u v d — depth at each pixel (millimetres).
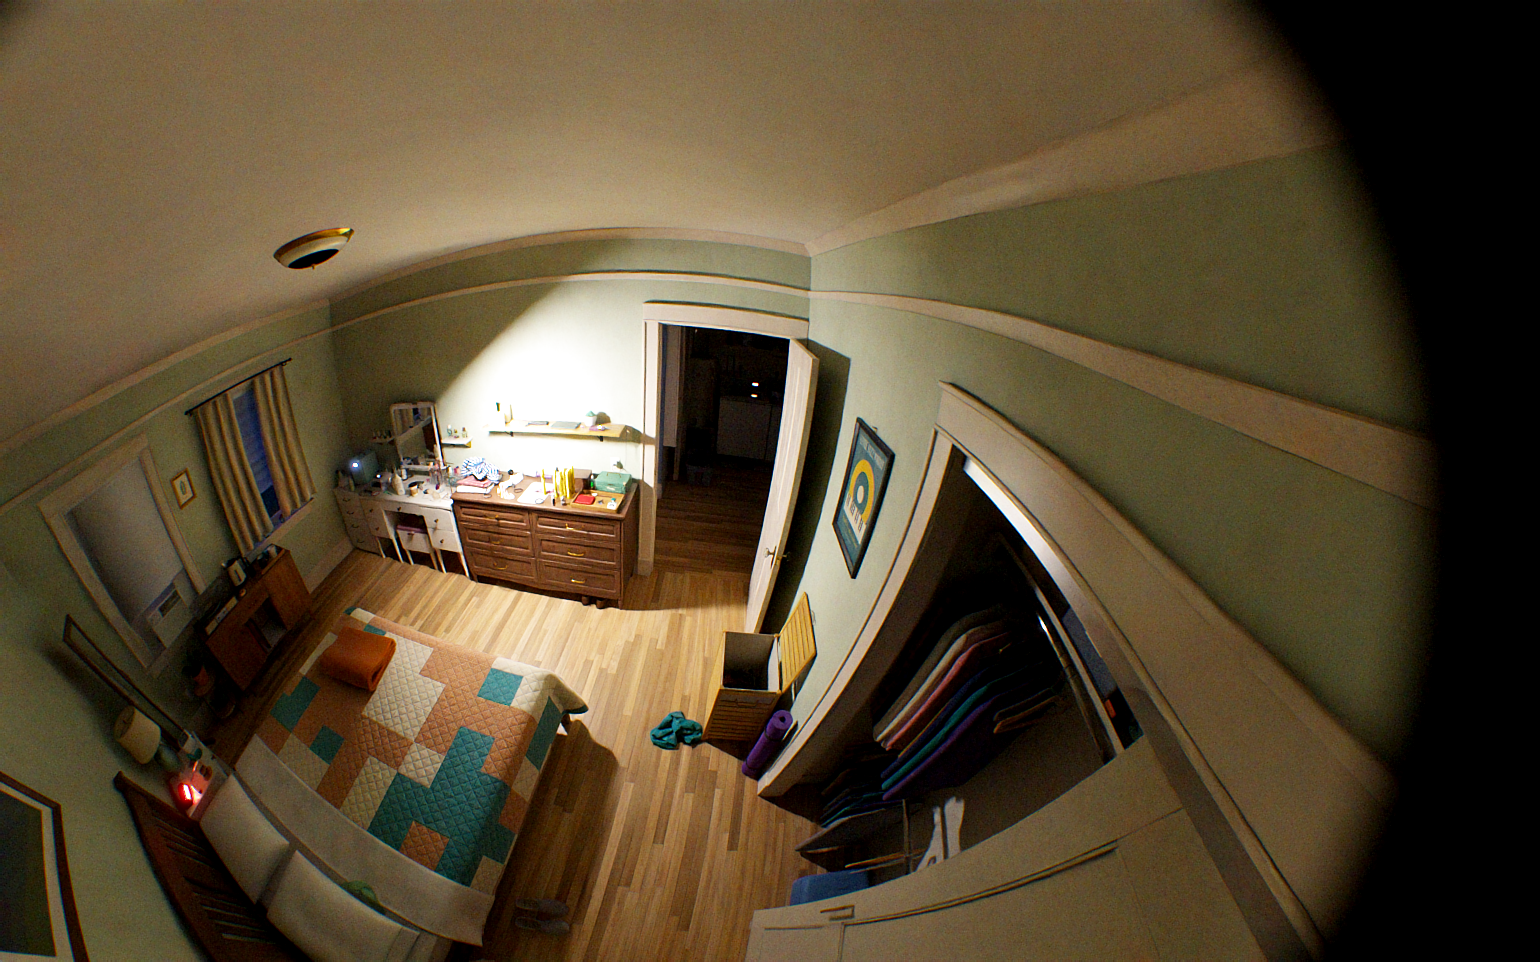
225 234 363
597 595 3071
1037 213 178
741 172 793
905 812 895
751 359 5250
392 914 709
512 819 1380
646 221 1780
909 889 373
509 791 1422
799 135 447
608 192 1161
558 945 1014
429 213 1069
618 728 2234
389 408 3148
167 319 548
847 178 602
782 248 1872
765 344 5074
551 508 2707
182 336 880
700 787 1865
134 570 965
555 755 2057
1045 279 232
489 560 3140
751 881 1306
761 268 2001
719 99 370
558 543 2882
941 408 705
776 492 2421
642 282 2233
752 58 216
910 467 923
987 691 586
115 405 666
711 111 427
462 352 2737
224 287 705
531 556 3007
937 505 755
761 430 5021
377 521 3273
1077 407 239
